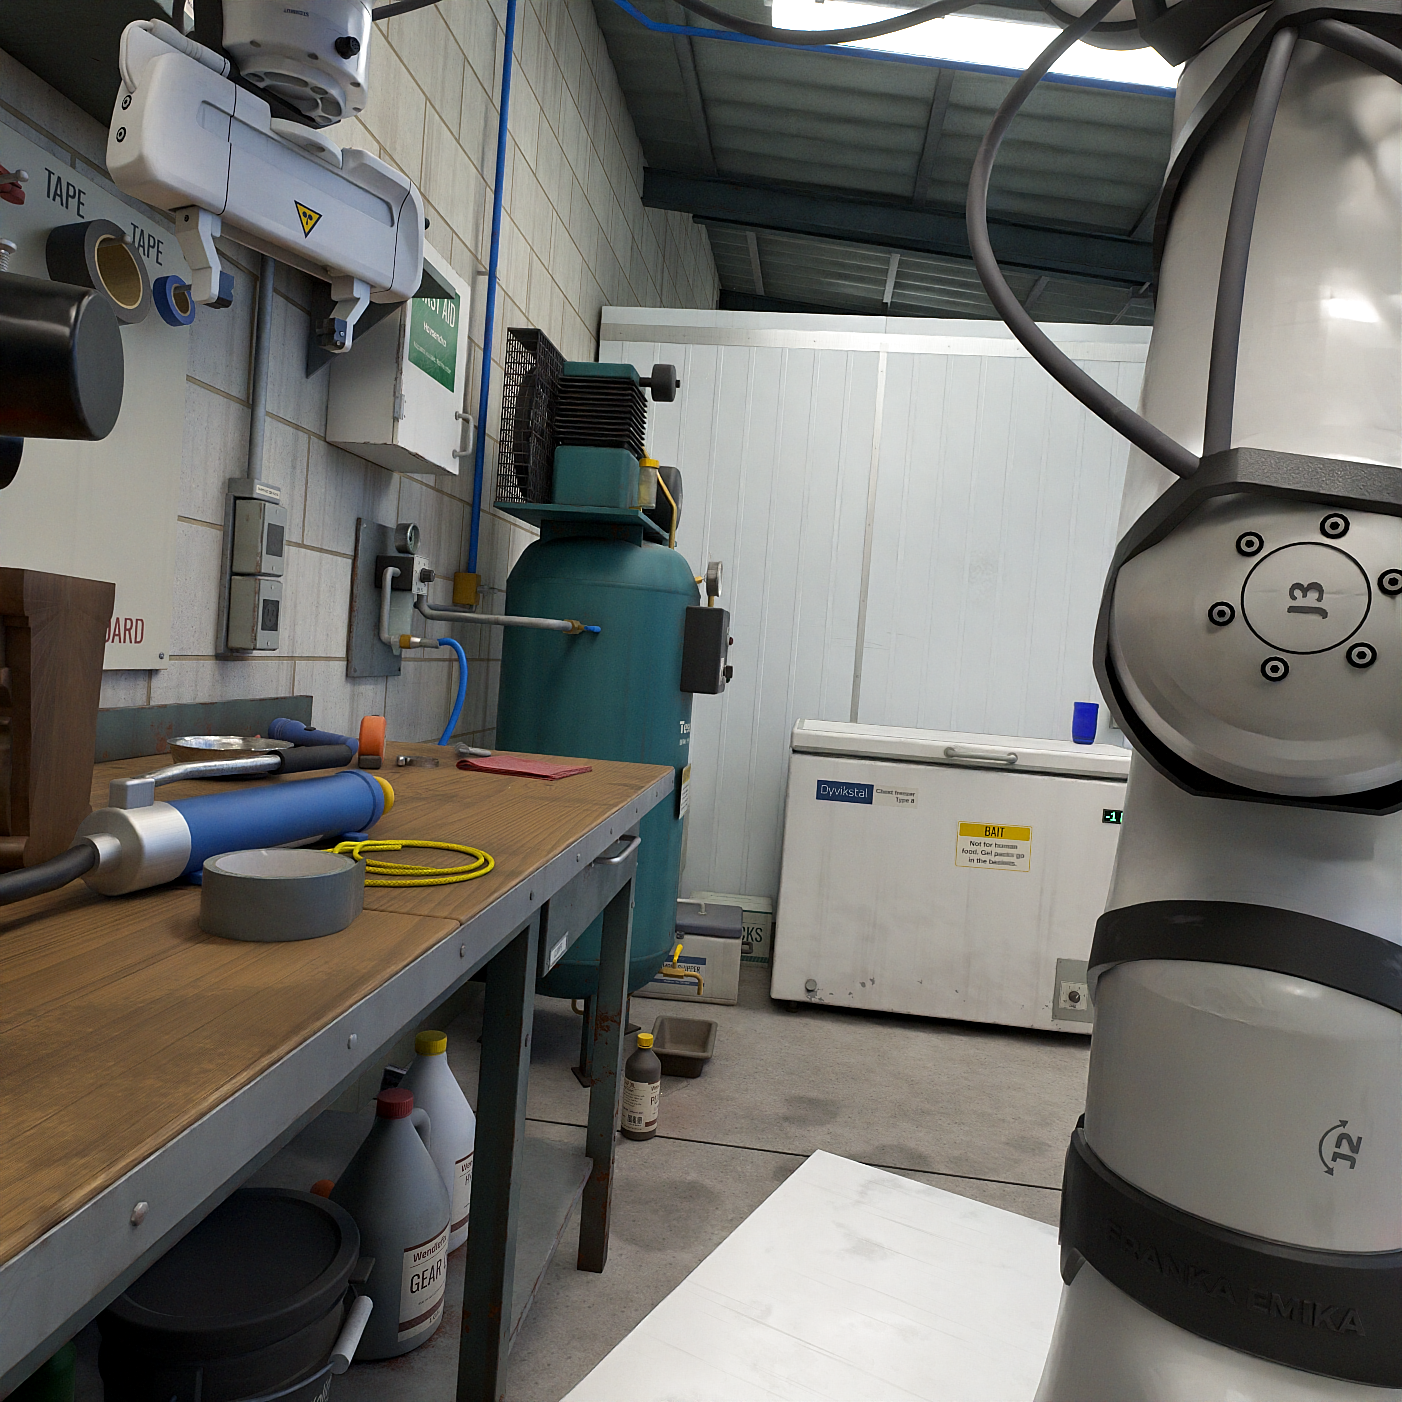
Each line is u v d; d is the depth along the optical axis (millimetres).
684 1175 2149
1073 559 3723
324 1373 1032
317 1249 1060
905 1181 625
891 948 3100
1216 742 279
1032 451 3732
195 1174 425
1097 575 3714
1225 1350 324
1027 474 3736
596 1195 1788
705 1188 2103
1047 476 3728
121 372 470
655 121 4273
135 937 642
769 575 3852
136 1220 385
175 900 732
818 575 3832
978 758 3012
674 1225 1959
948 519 3772
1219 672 268
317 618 1942
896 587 3798
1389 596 247
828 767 3112
